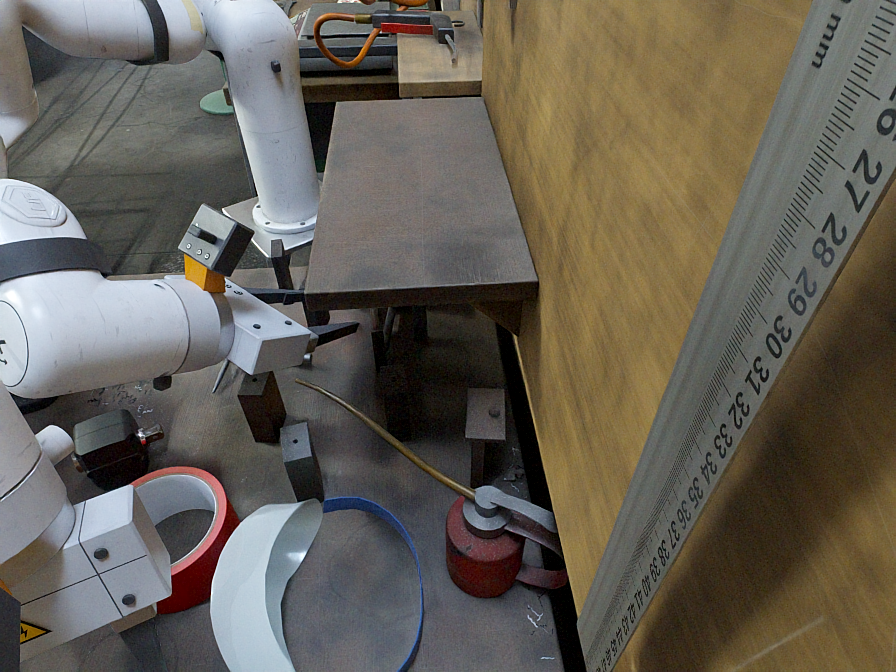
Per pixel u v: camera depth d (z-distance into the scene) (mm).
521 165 455
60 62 4006
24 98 623
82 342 365
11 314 351
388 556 532
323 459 609
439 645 477
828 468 126
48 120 3306
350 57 1279
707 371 127
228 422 645
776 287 101
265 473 597
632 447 245
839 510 123
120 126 3244
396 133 587
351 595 507
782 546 144
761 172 103
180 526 555
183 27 680
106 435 558
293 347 498
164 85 3689
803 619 137
